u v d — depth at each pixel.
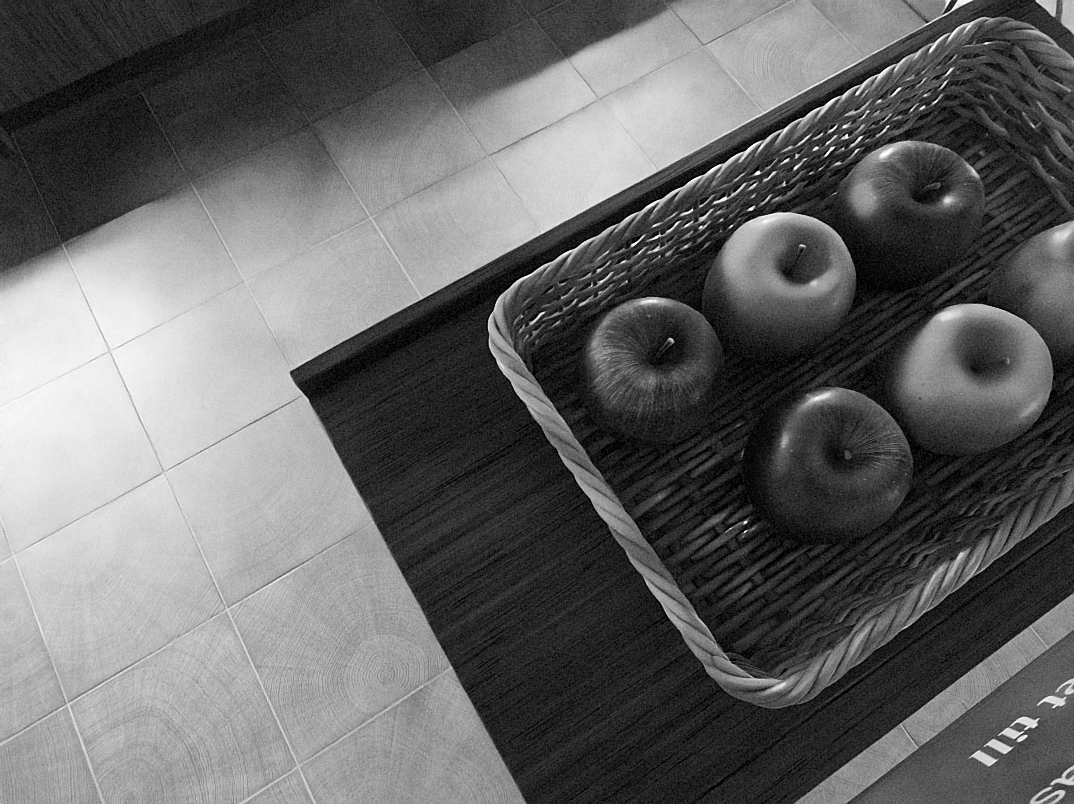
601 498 0.333
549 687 0.366
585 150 1.765
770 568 0.379
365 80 1.848
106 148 1.787
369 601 1.408
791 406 0.345
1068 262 0.363
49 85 1.702
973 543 0.339
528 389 0.352
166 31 1.748
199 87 1.848
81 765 1.317
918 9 1.831
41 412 1.552
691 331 0.353
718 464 0.401
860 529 0.334
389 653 1.375
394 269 1.659
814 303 0.359
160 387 1.568
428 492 0.401
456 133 1.788
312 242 1.687
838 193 0.414
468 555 0.389
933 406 0.350
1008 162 0.461
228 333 1.610
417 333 0.430
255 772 1.309
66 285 1.657
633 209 0.450
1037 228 0.446
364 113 1.812
